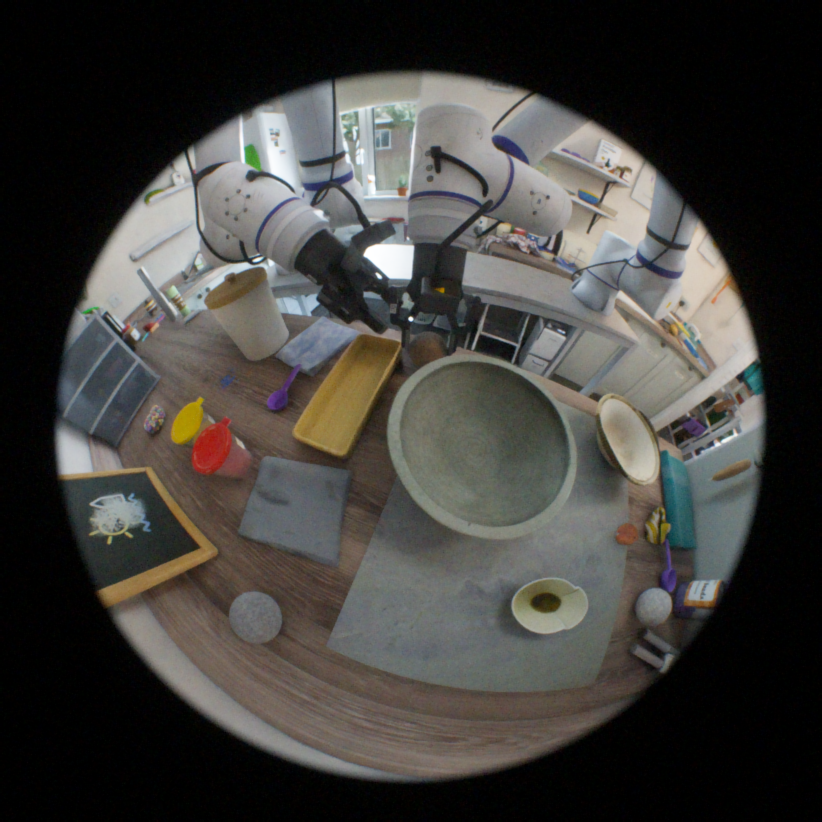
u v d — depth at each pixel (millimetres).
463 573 217
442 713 119
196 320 507
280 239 172
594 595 184
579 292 547
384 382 326
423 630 182
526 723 91
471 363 278
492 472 270
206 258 224
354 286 238
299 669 142
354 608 192
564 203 156
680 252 157
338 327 417
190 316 506
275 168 743
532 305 519
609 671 110
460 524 178
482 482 261
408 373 362
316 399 304
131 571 80
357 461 285
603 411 277
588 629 159
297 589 199
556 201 155
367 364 366
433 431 282
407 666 157
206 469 195
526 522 178
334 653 161
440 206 160
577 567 209
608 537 225
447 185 140
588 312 518
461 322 1846
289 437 298
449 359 273
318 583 206
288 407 324
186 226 627
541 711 100
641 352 904
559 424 239
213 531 218
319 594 199
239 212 131
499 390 292
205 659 78
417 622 187
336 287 238
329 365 370
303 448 291
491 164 121
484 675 146
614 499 254
